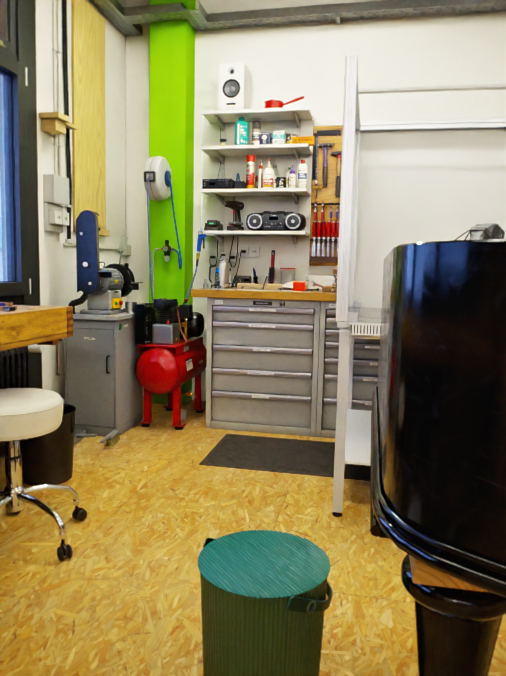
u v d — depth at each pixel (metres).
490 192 3.019
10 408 1.869
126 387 3.501
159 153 4.062
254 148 3.869
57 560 1.947
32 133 3.128
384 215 3.147
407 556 1.008
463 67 3.751
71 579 1.829
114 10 3.785
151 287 3.853
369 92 2.563
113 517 2.300
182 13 3.818
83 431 3.358
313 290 3.750
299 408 3.521
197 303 4.336
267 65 4.024
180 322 3.824
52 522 2.240
